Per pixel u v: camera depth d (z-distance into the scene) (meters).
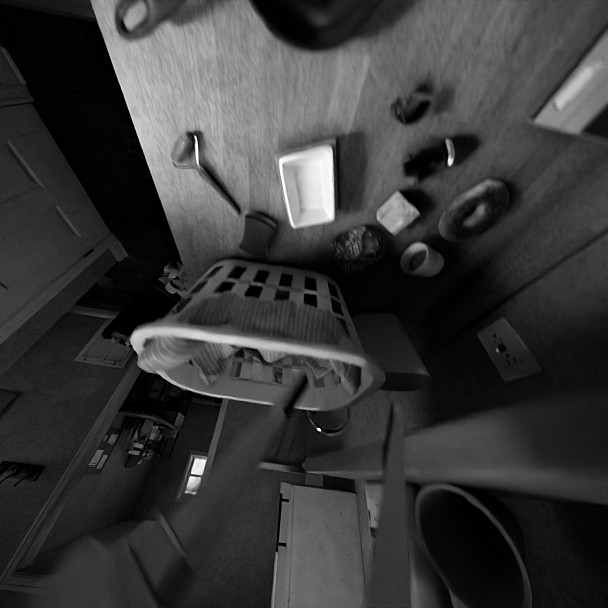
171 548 0.075
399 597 0.060
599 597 0.264
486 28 0.231
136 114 0.324
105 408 1.997
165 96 0.304
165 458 4.925
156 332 0.325
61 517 2.678
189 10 0.244
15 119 1.057
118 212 1.576
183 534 0.079
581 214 0.320
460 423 0.130
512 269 0.406
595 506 0.247
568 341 0.325
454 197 0.364
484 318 0.462
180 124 0.327
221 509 0.090
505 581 0.187
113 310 2.682
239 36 0.254
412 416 0.641
